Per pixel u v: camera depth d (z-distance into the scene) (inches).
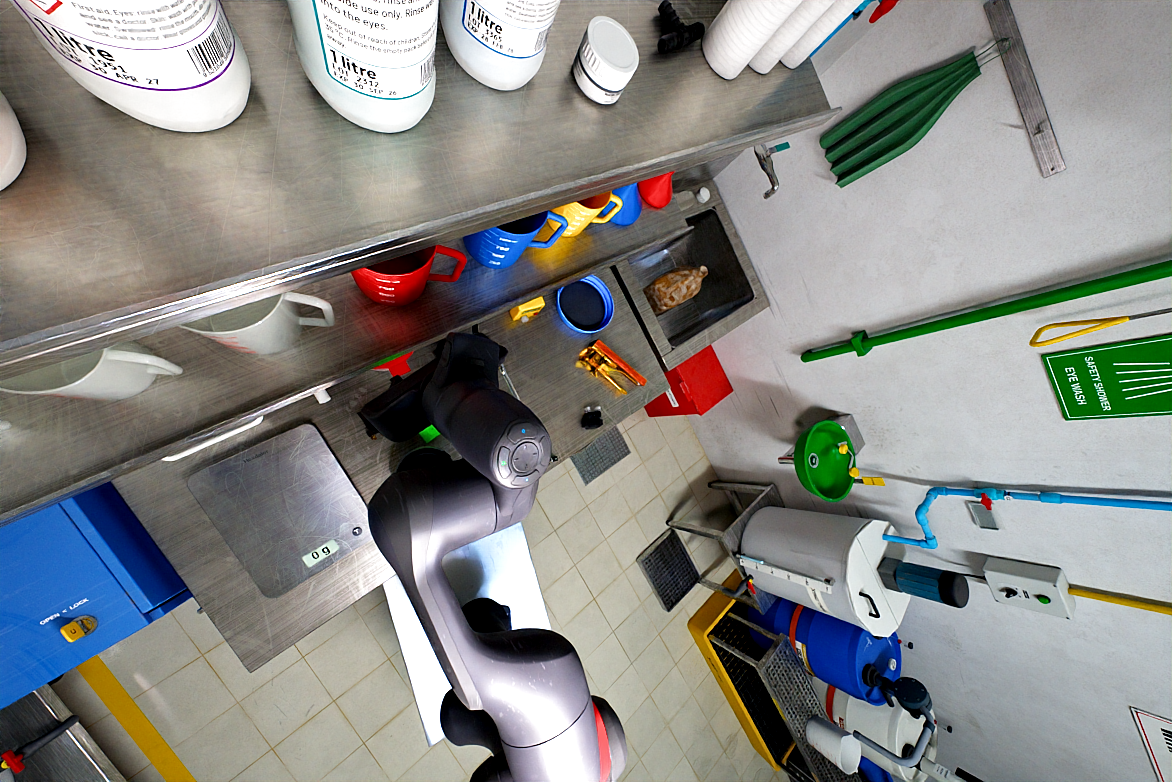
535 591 46.56
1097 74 30.79
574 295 45.04
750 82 20.14
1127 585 44.46
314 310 21.68
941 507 56.62
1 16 8.47
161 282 9.11
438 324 24.55
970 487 52.33
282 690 55.01
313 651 57.05
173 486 28.42
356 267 11.44
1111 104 30.94
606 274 47.59
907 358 50.79
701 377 73.36
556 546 75.26
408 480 15.52
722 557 93.17
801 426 68.94
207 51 8.35
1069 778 61.39
